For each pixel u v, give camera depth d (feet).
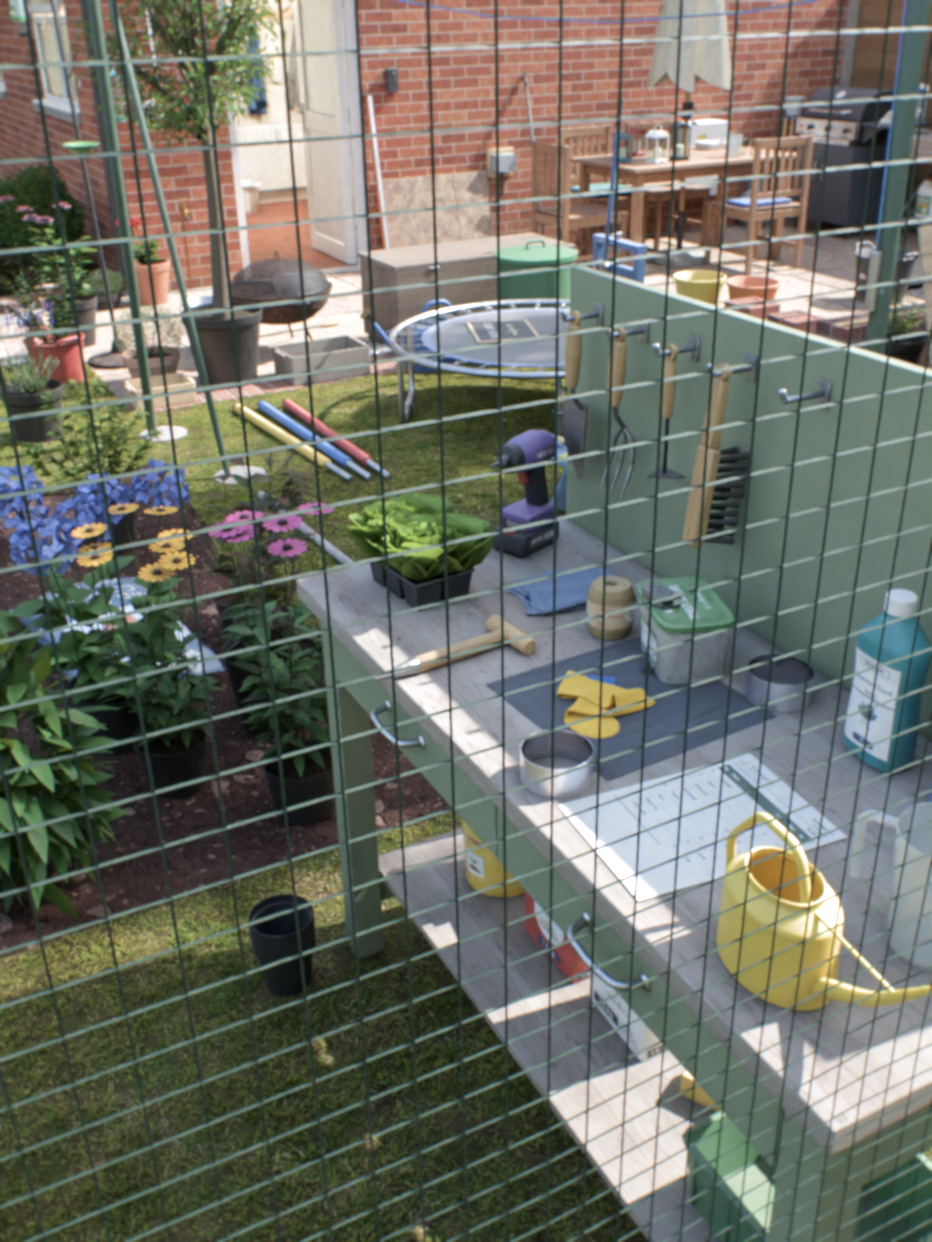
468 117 29.920
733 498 6.521
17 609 10.433
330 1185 6.806
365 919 8.324
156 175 15.812
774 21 32.850
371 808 7.966
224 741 10.979
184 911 8.933
